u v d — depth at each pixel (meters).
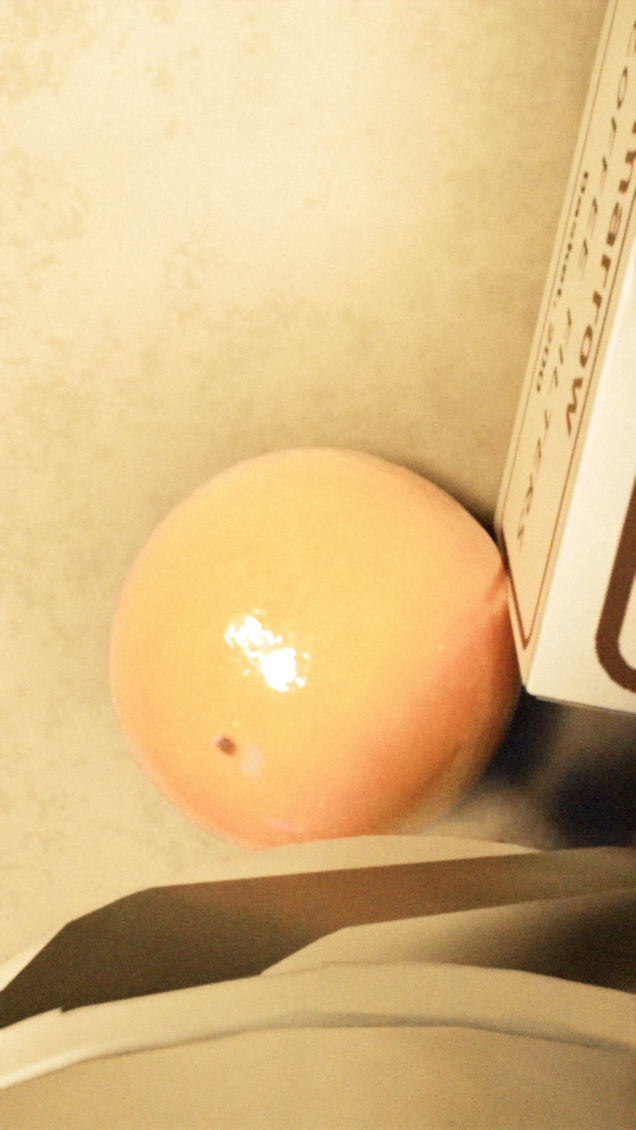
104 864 0.326
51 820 0.324
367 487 0.240
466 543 0.242
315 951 0.080
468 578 0.236
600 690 0.207
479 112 0.267
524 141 0.268
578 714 0.306
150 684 0.233
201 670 0.226
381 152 0.271
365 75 0.267
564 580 0.201
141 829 0.323
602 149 0.230
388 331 0.282
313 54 0.266
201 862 0.324
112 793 0.320
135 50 0.268
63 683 0.312
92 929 0.057
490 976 0.050
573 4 0.260
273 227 0.277
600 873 0.078
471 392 0.285
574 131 0.267
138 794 0.320
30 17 0.267
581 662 0.205
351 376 0.285
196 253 0.279
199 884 0.064
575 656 0.205
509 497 0.271
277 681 0.221
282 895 0.062
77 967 0.055
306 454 0.249
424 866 0.076
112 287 0.283
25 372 0.290
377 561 0.228
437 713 0.228
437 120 0.268
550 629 0.204
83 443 0.294
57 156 0.275
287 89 0.268
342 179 0.273
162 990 0.052
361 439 0.289
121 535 0.300
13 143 0.275
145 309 0.284
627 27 0.227
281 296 0.281
